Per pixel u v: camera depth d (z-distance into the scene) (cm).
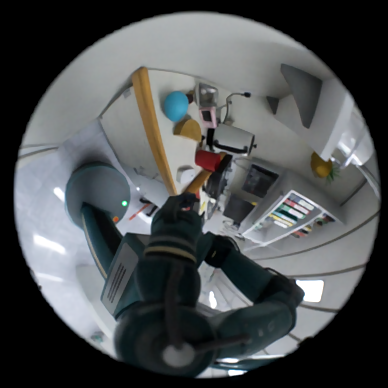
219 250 25.2
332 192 34.2
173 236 8.9
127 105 17.4
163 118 18.9
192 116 27.1
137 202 104.7
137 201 104.2
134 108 17.7
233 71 11.2
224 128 37.9
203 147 43.9
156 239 8.4
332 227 32.2
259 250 172.5
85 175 31.9
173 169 31.9
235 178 99.5
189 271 6.1
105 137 46.4
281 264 85.2
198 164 42.2
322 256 31.1
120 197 60.4
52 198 19.4
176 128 23.2
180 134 23.1
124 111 19.8
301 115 7.1
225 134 38.1
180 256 7.6
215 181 66.6
